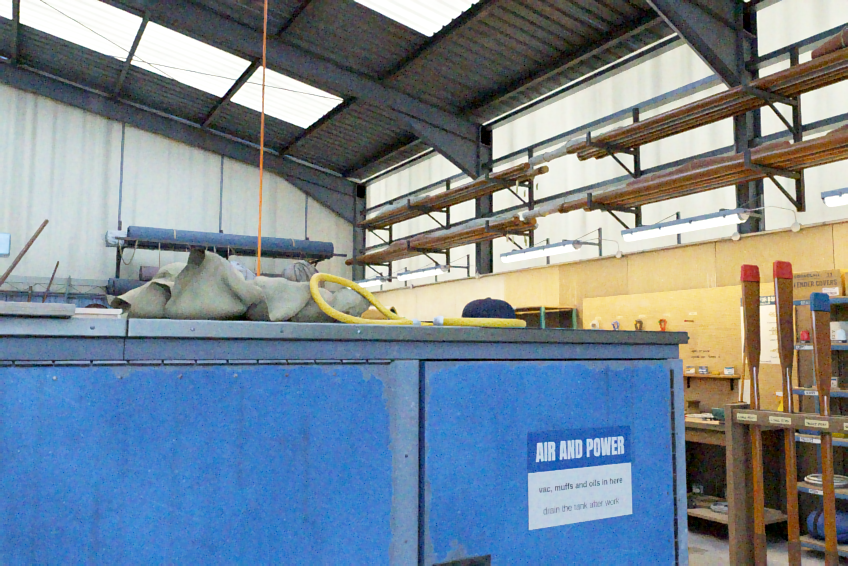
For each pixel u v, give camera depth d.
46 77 10.636
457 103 9.491
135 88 10.872
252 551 1.191
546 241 8.381
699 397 6.330
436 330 1.402
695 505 5.668
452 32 7.530
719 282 6.236
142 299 1.494
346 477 1.287
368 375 1.324
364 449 1.309
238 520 1.184
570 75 8.274
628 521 1.628
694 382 6.384
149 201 11.433
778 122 6.074
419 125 9.211
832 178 5.662
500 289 9.023
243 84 9.696
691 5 5.945
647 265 6.953
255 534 1.196
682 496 1.743
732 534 3.202
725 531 5.718
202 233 10.954
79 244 10.879
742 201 6.095
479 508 1.426
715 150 6.434
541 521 1.500
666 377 1.727
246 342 1.239
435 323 1.497
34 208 10.602
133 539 1.100
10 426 1.030
